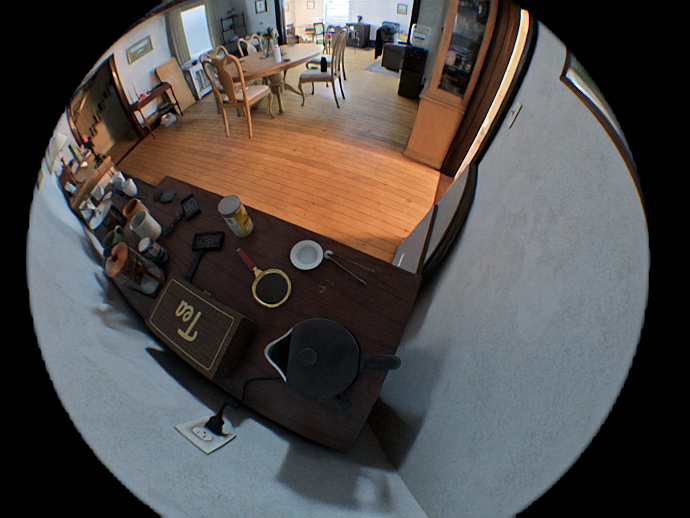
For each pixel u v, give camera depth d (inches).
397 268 23.29
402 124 95.58
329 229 66.33
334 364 11.12
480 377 13.29
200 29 77.74
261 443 12.71
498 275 17.21
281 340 12.26
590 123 5.47
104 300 15.79
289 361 11.28
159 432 6.82
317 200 71.27
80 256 17.54
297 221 67.44
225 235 24.71
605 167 4.98
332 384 10.70
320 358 11.22
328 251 23.81
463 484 7.20
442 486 8.61
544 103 12.01
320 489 9.23
